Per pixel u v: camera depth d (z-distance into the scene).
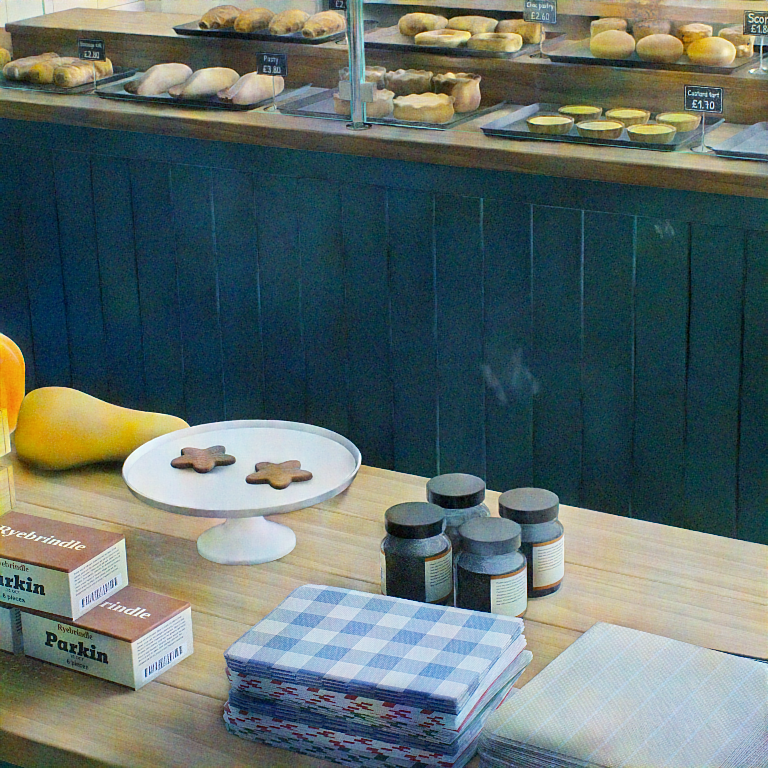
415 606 1.787
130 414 2.326
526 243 3.372
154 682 1.828
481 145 3.336
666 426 3.338
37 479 2.319
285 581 2.029
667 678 1.644
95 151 3.809
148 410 3.954
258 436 2.182
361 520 2.174
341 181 3.528
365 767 1.666
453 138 3.396
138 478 2.074
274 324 3.716
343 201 3.546
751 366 3.220
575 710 1.597
